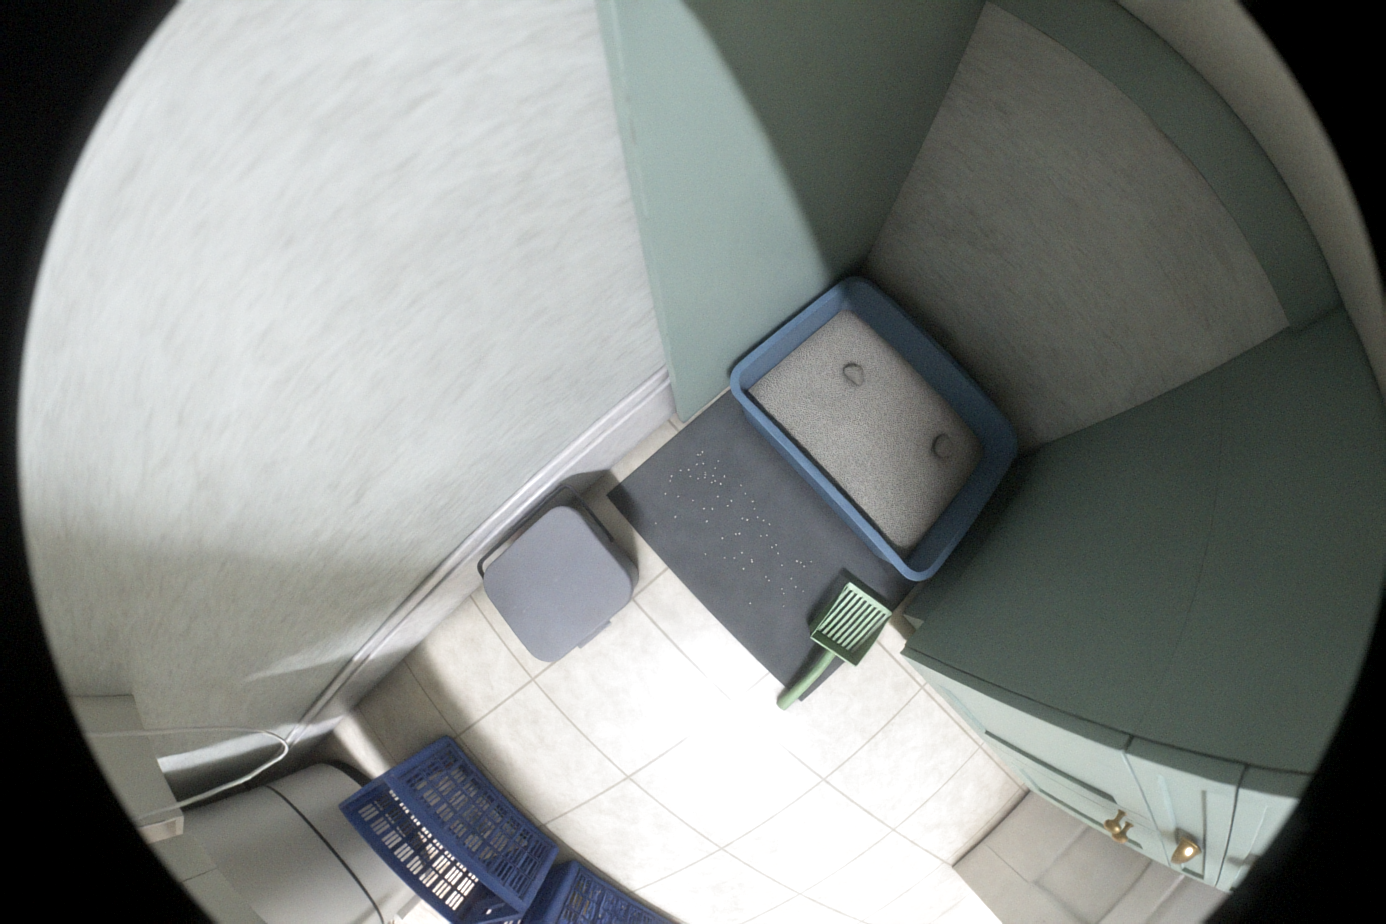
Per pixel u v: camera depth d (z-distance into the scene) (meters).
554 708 0.665
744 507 0.778
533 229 0.262
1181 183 0.163
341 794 0.418
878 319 0.791
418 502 0.401
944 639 0.525
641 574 0.746
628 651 0.705
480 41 0.111
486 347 0.324
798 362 0.794
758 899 0.513
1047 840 0.356
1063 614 0.335
